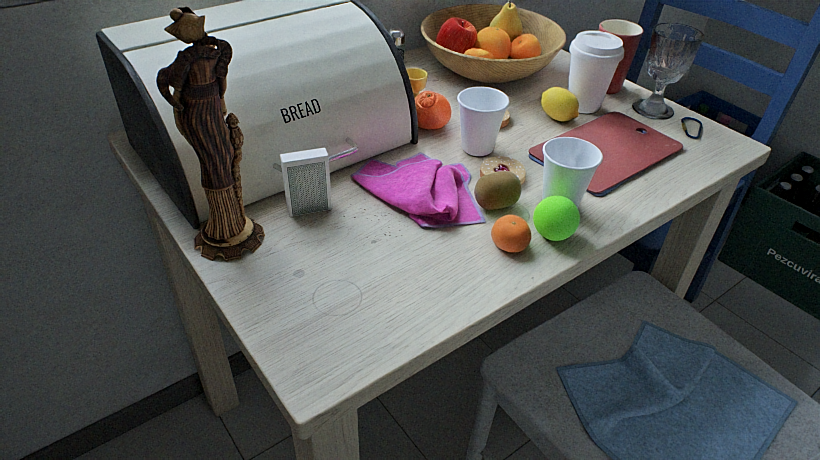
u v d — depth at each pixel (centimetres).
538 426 90.8
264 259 75.4
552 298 174.0
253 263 74.8
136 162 90.8
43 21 84.5
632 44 106.5
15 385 113.8
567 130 102.6
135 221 110.4
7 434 118.7
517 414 97.7
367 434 138.5
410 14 123.1
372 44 90.8
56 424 124.8
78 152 97.3
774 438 90.5
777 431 91.1
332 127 86.6
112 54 78.4
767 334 166.3
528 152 96.8
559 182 80.1
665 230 127.8
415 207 81.1
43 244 102.1
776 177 178.8
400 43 111.6
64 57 88.5
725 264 187.8
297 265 74.8
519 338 103.6
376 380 62.2
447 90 112.4
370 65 89.7
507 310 71.8
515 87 114.3
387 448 136.0
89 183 101.2
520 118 105.2
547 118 105.6
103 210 105.4
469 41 112.8
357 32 90.8
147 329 125.9
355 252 77.0
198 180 77.0
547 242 79.9
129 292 118.1
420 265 75.6
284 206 83.8
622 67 109.5
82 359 119.9
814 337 166.0
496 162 91.6
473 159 94.7
